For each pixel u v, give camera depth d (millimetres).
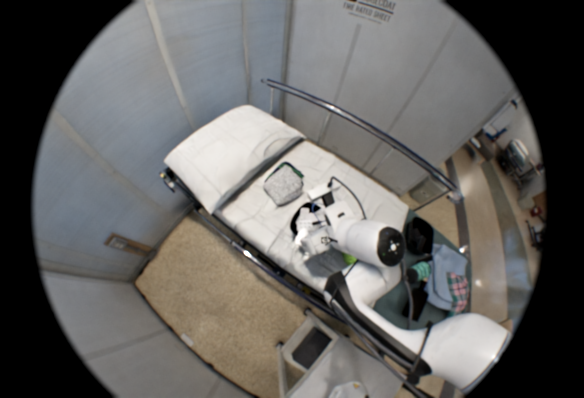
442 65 647
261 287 1248
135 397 327
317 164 873
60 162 358
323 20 842
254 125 762
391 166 1556
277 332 1106
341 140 1715
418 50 677
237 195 753
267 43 980
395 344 171
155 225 1142
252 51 939
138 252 1066
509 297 1230
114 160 621
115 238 793
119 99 484
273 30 919
